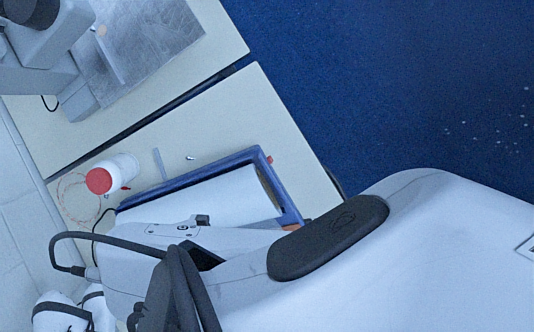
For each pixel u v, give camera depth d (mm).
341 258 58
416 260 52
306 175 550
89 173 661
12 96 1031
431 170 58
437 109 934
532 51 804
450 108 917
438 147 952
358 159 1080
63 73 667
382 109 1011
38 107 962
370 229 58
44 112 949
